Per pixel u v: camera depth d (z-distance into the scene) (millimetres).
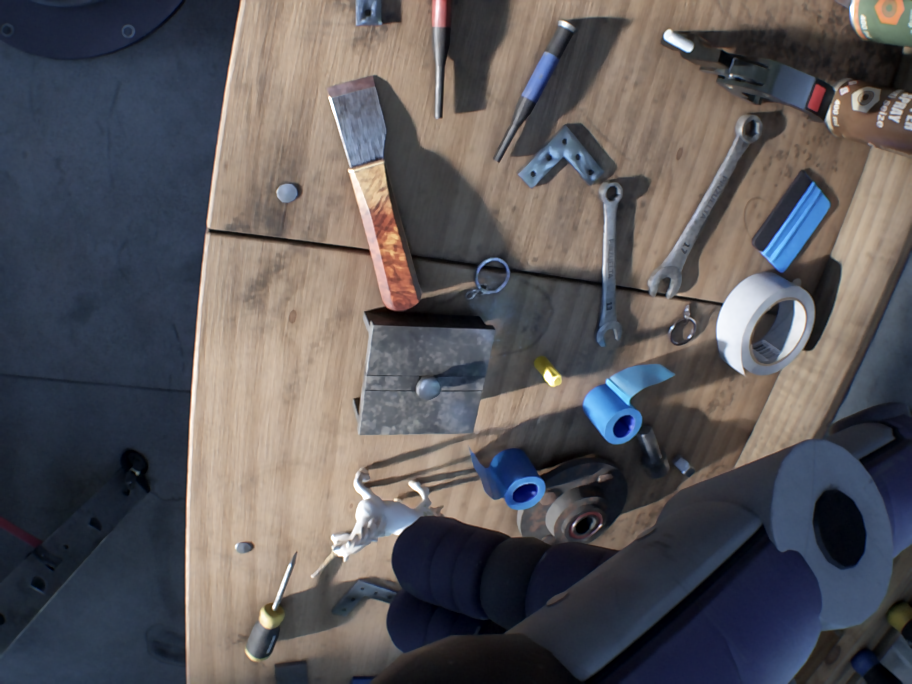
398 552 106
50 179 1204
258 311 536
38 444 1448
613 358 671
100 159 1221
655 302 654
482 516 719
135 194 1276
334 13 448
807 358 724
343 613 723
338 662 770
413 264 538
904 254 617
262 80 455
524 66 507
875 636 561
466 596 97
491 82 506
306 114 476
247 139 471
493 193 550
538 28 496
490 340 565
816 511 53
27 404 1396
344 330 567
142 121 1216
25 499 1501
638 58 531
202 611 668
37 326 1326
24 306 1298
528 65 508
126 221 1294
